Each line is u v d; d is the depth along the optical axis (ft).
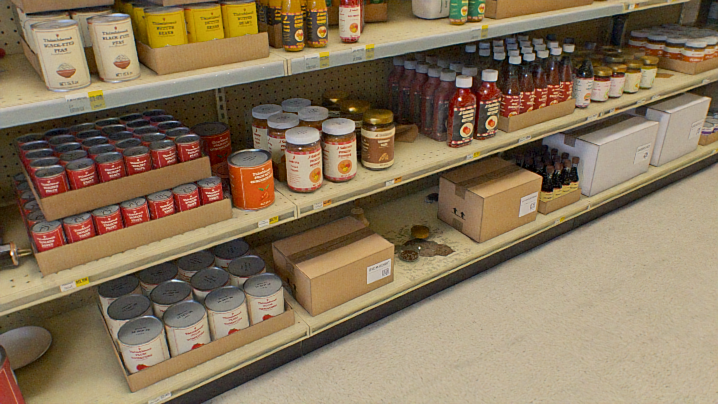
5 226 4.282
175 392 4.459
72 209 3.754
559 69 6.164
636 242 7.045
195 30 3.708
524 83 5.805
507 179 6.279
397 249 6.078
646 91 7.024
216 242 4.215
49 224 3.708
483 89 5.468
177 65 3.660
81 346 4.811
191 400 4.781
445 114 5.555
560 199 6.740
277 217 4.451
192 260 5.243
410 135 5.789
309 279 4.924
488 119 5.573
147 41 3.802
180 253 4.081
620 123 7.391
